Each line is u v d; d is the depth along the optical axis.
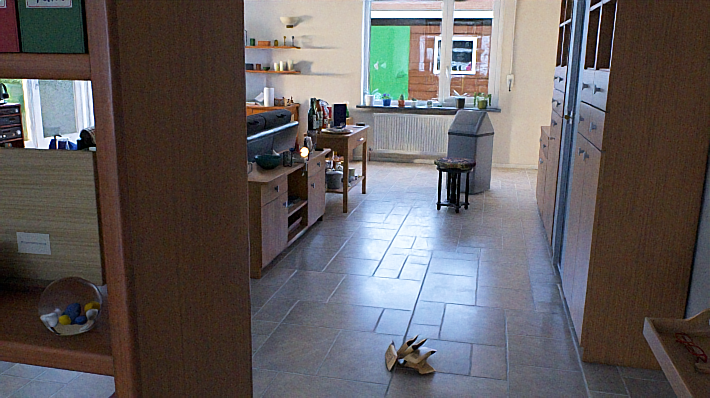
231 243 0.914
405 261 4.277
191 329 0.805
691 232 2.649
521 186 6.907
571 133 3.798
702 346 1.656
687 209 2.632
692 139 2.569
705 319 1.699
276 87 8.573
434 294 3.681
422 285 3.827
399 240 4.768
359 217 5.440
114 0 0.597
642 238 2.699
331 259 4.291
